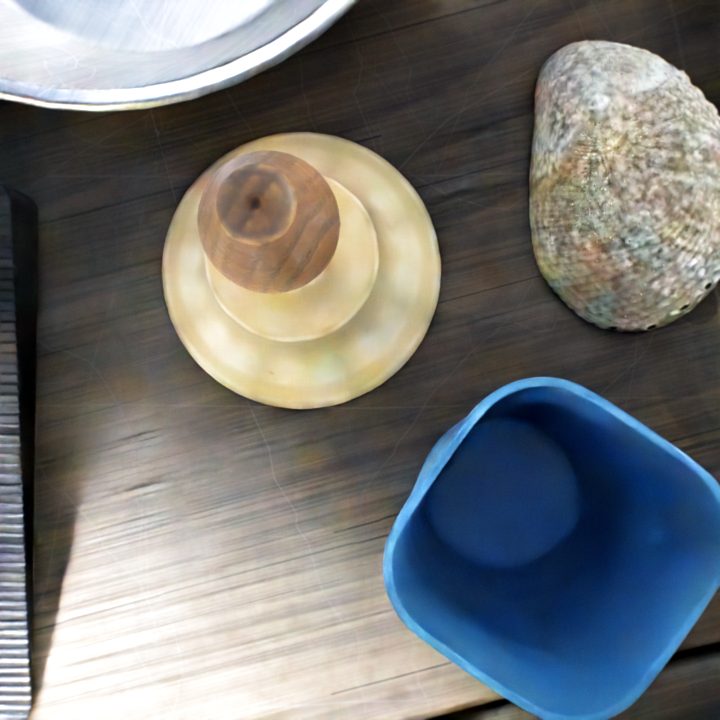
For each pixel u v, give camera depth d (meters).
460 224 0.333
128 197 0.333
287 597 0.334
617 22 0.332
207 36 0.328
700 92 0.319
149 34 0.328
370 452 0.333
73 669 0.334
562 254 0.317
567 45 0.327
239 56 0.272
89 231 0.333
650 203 0.307
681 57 0.332
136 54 0.326
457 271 0.333
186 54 0.313
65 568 0.334
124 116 0.333
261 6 0.328
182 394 0.333
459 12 0.332
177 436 0.334
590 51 0.316
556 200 0.313
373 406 0.333
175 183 0.333
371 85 0.332
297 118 0.332
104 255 0.333
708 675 0.333
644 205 0.307
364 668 0.334
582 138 0.307
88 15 0.328
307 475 0.334
